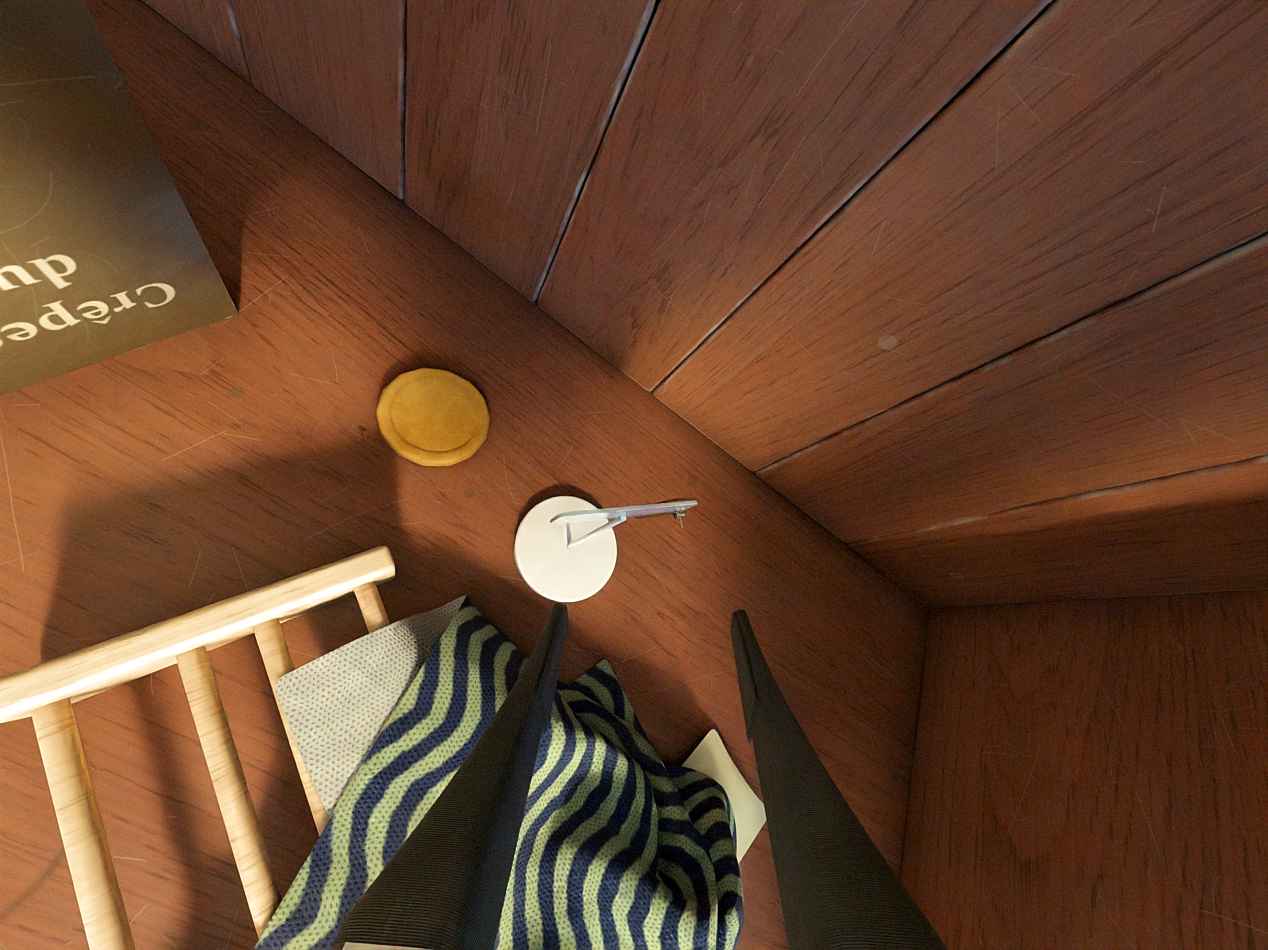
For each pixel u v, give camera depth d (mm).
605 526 206
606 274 256
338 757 165
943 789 293
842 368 236
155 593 179
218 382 211
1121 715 246
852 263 195
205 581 187
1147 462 206
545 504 257
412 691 181
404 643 188
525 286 291
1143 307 164
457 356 266
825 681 308
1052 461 226
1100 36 123
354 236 262
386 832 161
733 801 246
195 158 237
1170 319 163
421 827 88
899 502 294
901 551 333
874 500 303
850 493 308
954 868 266
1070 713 264
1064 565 275
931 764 307
